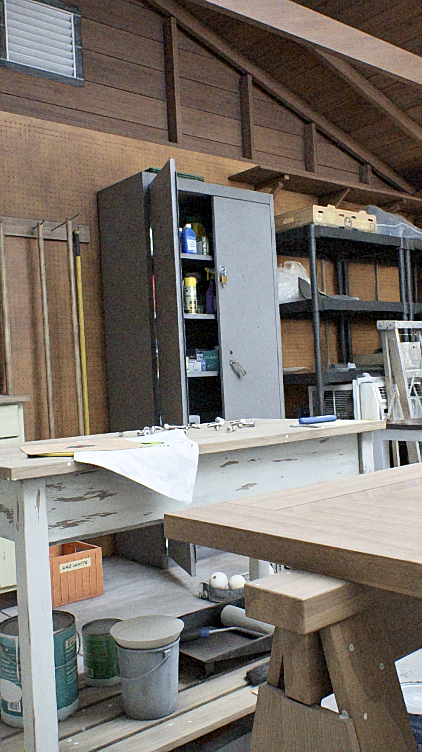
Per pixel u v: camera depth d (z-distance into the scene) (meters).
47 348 3.521
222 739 1.648
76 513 1.267
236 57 4.591
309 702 0.757
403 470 1.346
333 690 0.751
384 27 4.156
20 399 2.963
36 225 3.617
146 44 4.248
